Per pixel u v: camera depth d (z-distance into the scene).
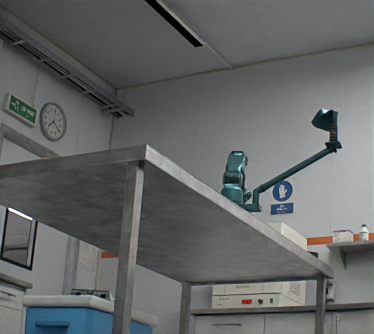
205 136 6.138
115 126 6.644
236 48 5.930
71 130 6.143
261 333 4.640
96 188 2.455
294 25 5.528
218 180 5.941
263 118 5.924
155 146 6.354
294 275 3.466
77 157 2.252
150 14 5.537
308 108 5.754
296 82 5.883
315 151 5.606
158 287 5.886
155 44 5.963
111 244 3.150
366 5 5.174
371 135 5.420
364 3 5.152
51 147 5.895
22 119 5.569
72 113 6.178
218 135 6.080
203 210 2.597
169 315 5.755
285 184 5.635
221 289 4.989
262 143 5.855
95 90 6.138
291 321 4.569
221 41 5.844
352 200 5.331
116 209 2.662
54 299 2.202
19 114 5.529
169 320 5.740
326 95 5.713
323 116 2.950
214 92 6.239
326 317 4.467
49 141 5.880
